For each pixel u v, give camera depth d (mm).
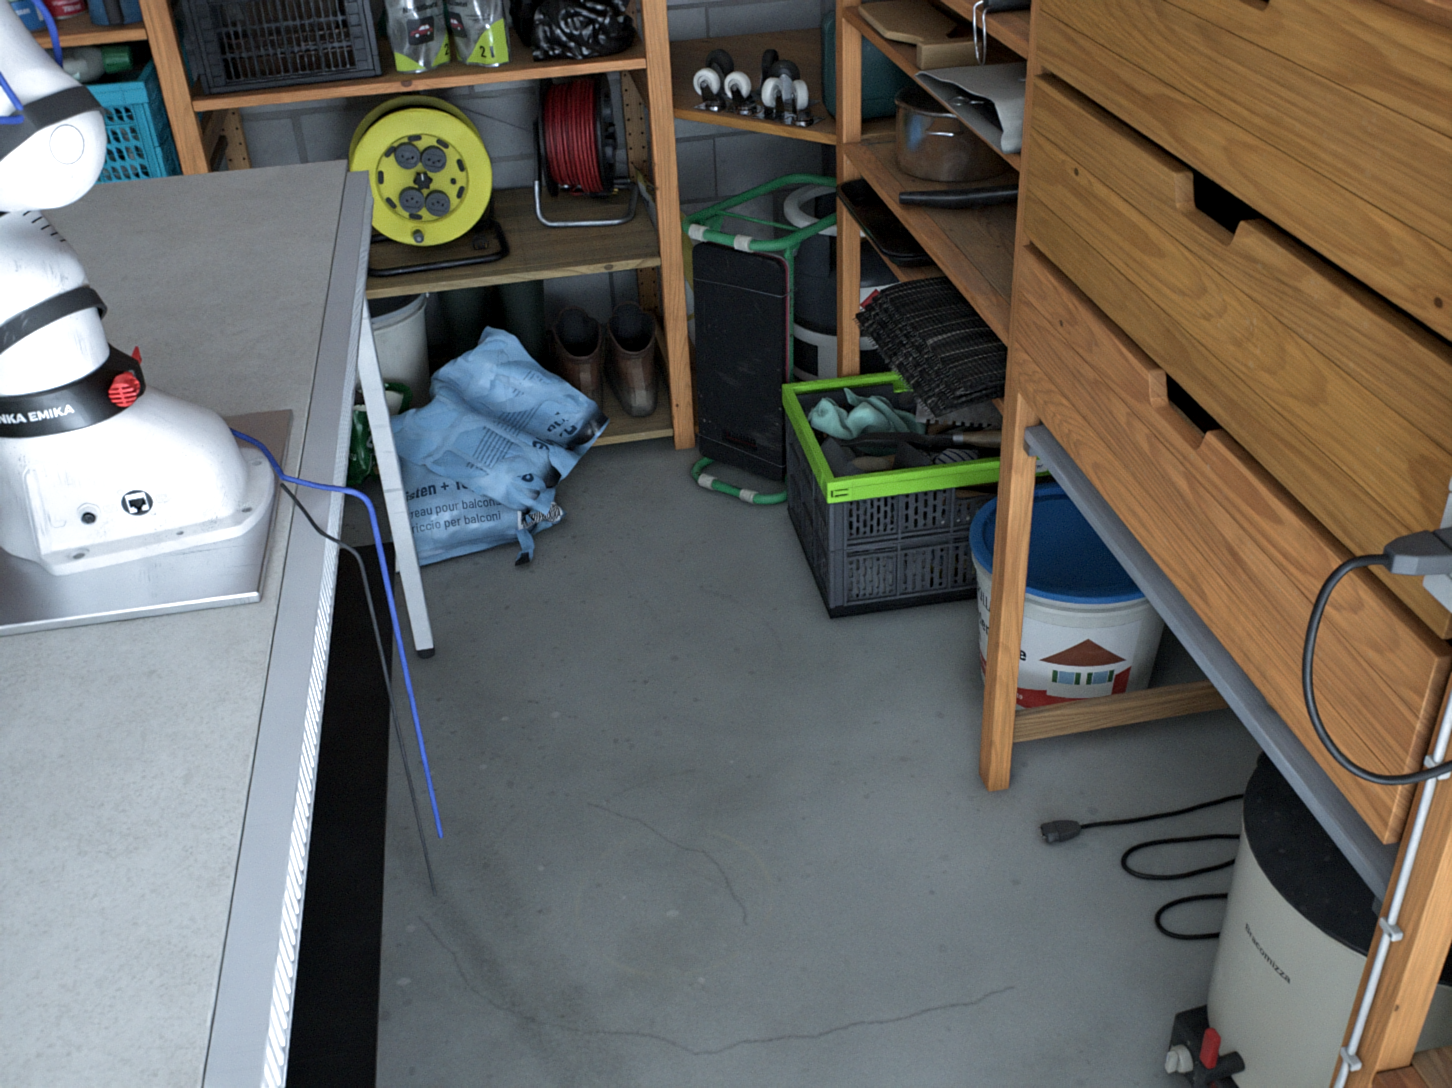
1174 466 1337
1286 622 1175
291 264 1689
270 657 1045
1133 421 1412
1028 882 1962
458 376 2802
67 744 964
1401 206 951
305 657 1039
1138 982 1812
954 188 2212
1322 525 1126
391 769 2219
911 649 2413
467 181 2775
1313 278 1066
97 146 989
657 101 2634
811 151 3292
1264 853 1448
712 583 2606
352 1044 1515
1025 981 1821
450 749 2252
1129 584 2089
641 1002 1822
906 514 2499
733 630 2482
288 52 2501
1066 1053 1728
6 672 1036
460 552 2716
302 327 1532
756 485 2893
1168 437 1341
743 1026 1783
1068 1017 1772
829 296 2834
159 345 1510
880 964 1855
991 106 1774
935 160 2222
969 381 1809
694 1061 1743
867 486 2350
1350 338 1030
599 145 2856
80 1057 748
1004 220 2088
